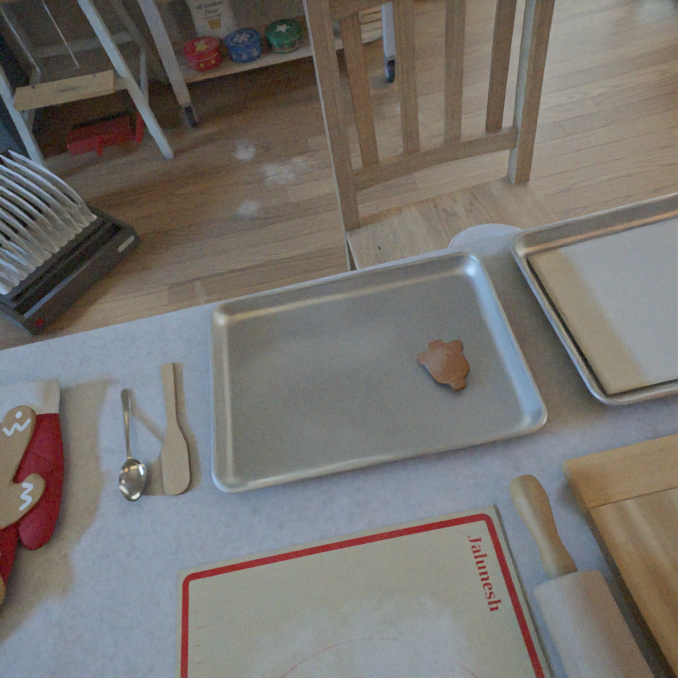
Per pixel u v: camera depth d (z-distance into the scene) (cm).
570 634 41.2
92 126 231.6
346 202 111.7
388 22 203.5
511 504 51.4
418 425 56.7
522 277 66.0
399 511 52.2
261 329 66.2
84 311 174.7
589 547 48.6
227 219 191.2
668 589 44.8
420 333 63.1
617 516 48.1
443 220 115.3
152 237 190.4
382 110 215.4
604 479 49.9
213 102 232.3
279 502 54.1
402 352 61.9
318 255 176.6
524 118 107.8
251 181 201.2
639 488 49.2
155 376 64.3
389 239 114.2
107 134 227.3
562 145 191.3
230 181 202.5
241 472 56.2
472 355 60.6
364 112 101.9
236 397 61.2
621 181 178.3
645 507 48.3
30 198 172.9
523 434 52.5
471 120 205.2
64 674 48.2
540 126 198.4
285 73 238.2
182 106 213.7
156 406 62.0
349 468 52.6
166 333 67.8
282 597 49.1
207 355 65.1
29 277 171.4
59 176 215.6
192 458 57.9
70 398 64.0
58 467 57.7
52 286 177.0
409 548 50.1
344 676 45.3
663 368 56.8
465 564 48.8
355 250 113.6
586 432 54.4
